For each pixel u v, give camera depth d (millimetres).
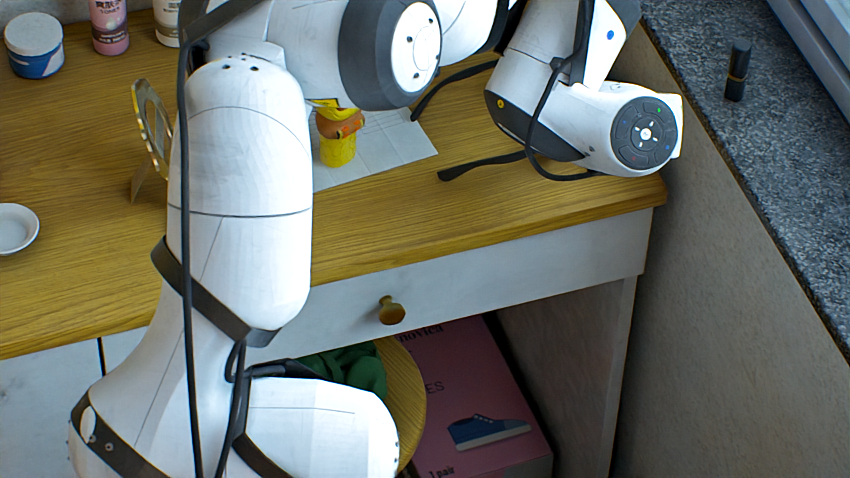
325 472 1598
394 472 1638
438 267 2353
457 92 2463
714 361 2431
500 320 3081
